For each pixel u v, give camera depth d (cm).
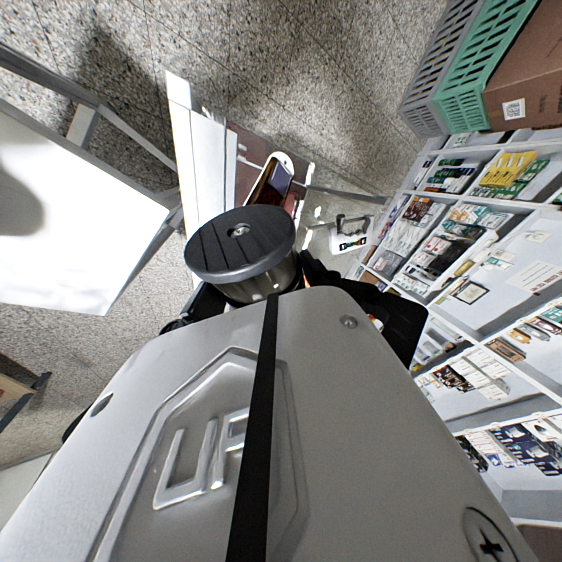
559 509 81.1
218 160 18.8
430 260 135.1
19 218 22.7
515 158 92.1
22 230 23.5
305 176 107.9
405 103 101.6
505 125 85.6
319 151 101.6
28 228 23.6
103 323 113.0
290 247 8.9
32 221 23.3
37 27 47.0
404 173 143.8
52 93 54.1
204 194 20.4
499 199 95.2
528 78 62.1
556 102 66.6
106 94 58.4
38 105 54.3
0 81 49.5
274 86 75.1
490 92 71.8
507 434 93.3
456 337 127.2
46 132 20.6
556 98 65.2
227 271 7.4
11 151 19.2
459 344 125.5
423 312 6.1
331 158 107.6
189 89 14.8
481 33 77.1
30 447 163.7
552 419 80.6
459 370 112.5
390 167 133.0
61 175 21.8
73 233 25.9
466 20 75.9
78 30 49.6
